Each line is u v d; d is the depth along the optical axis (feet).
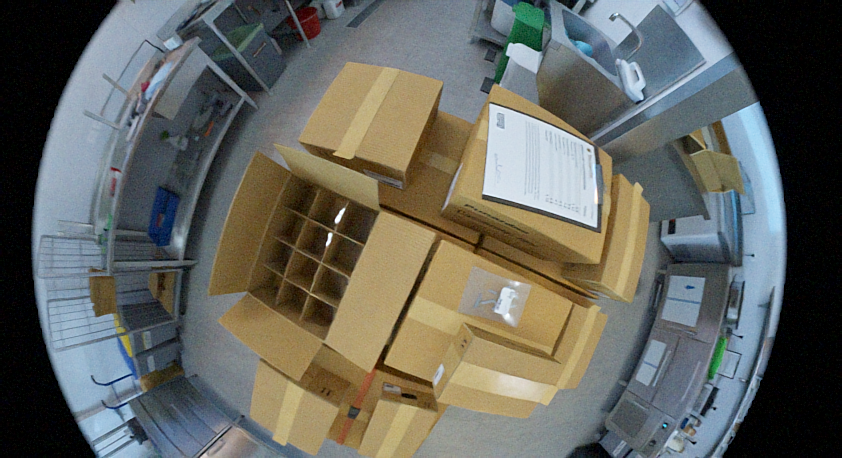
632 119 1.068
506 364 1.124
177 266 3.365
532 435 3.678
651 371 2.573
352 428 1.865
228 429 2.893
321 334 1.674
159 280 3.139
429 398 1.788
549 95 1.611
